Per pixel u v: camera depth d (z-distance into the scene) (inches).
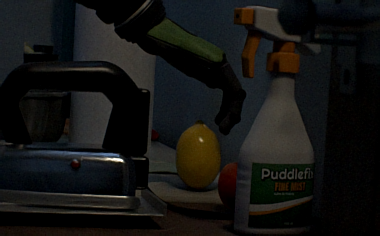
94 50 60.66
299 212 41.69
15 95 42.23
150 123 62.50
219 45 65.76
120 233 40.34
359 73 21.87
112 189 41.69
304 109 48.91
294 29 18.40
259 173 40.85
